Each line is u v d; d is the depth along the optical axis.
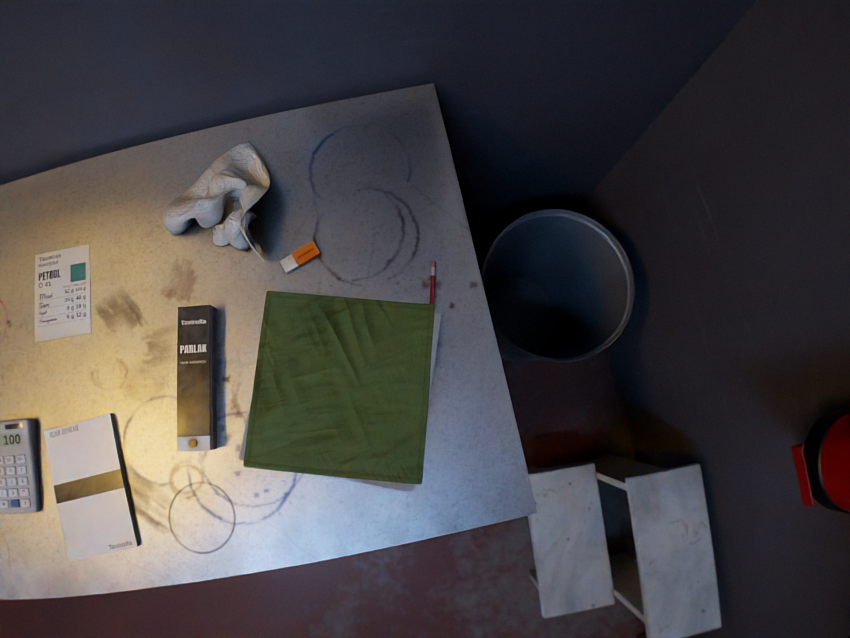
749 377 0.927
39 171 0.758
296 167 0.746
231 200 0.732
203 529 0.648
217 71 0.651
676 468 1.052
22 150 0.691
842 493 0.542
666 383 1.266
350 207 0.734
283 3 0.562
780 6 0.642
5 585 0.625
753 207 0.828
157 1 0.509
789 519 0.853
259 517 0.652
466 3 0.625
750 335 0.904
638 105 0.991
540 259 1.458
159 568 0.637
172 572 0.637
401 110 0.764
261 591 1.457
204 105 0.716
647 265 1.251
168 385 0.684
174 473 0.662
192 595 1.451
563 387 1.577
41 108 0.617
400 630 1.438
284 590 1.458
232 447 0.669
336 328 0.698
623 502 1.510
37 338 0.694
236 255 0.720
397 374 0.686
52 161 0.743
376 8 0.604
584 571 1.241
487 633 1.437
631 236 1.302
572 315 1.472
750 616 1.003
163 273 0.714
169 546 0.643
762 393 0.895
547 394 1.573
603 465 1.365
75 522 0.638
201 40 0.587
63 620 1.423
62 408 0.676
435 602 1.455
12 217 0.731
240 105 0.738
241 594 1.454
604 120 1.033
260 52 0.636
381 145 0.753
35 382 0.683
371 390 0.681
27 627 1.412
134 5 0.504
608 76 0.863
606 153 1.211
